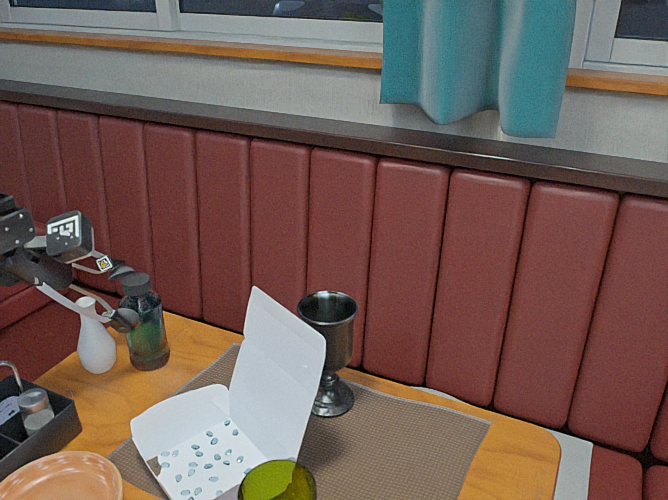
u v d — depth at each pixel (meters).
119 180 1.518
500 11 1.001
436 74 0.971
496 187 1.093
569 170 1.010
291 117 1.297
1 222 0.595
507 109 0.943
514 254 1.128
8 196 0.617
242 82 1.352
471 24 0.944
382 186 1.196
